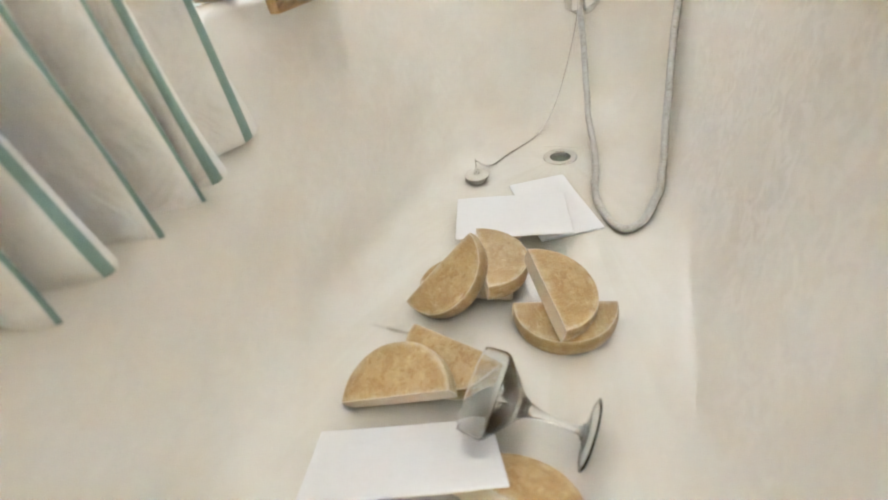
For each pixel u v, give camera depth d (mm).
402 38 807
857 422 261
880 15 339
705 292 570
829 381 300
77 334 365
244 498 460
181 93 449
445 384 479
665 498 409
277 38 563
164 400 435
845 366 287
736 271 521
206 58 448
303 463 487
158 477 417
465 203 785
